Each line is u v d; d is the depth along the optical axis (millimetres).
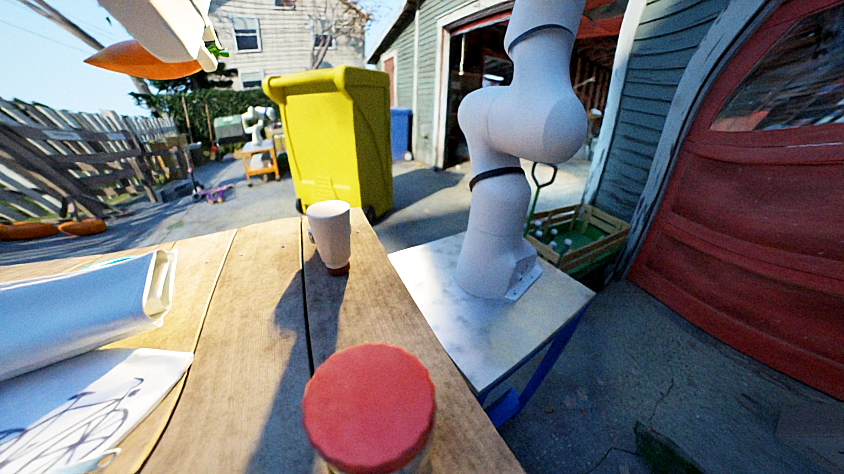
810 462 715
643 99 1176
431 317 438
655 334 1165
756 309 964
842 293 820
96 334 178
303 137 1882
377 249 441
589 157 6059
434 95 3447
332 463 88
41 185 2076
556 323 429
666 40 989
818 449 703
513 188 392
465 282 500
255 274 359
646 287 1484
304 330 279
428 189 3133
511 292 492
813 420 737
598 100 6091
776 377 935
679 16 938
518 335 406
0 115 2041
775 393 876
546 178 3986
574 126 269
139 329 215
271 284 343
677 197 1211
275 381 217
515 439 776
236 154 4718
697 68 907
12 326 178
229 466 146
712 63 870
